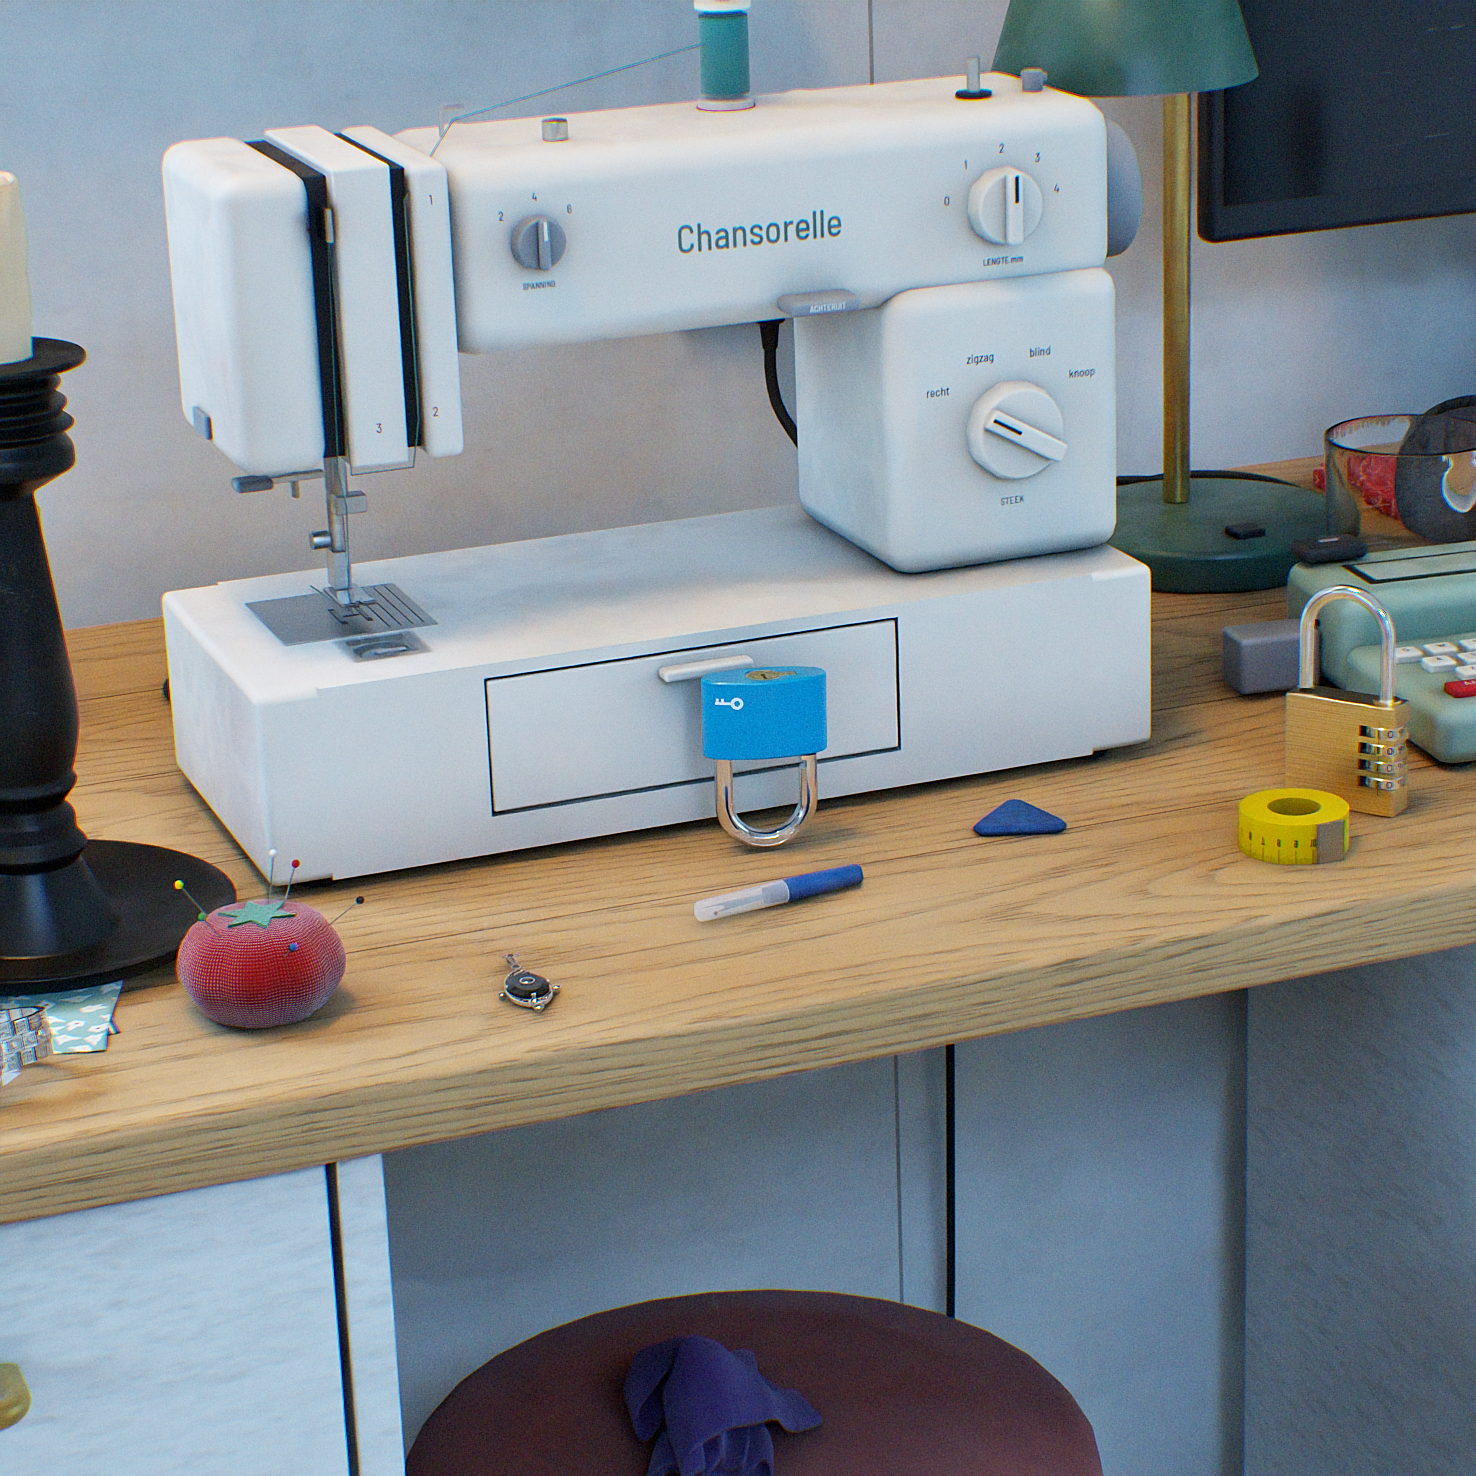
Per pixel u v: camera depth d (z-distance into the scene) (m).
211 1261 1.376
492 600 1.622
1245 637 1.727
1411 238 2.179
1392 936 1.505
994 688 1.626
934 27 2.033
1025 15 1.697
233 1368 1.392
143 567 1.958
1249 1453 2.323
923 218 1.586
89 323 1.910
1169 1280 2.330
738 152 1.549
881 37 2.023
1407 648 1.689
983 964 1.444
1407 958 2.045
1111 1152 2.286
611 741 1.566
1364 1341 2.158
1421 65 1.966
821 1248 2.230
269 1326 1.392
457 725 1.539
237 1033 1.405
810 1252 2.228
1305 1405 2.241
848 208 1.572
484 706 1.541
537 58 1.956
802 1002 1.417
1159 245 2.120
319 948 1.407
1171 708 1.728
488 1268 2.152
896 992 1.429
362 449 1.520
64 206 1.889
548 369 2.008
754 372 2.052
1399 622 1.713
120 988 1.449
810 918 1.495
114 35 1.873
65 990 1.441
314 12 1.907
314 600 1.629
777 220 1.562
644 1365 1.690
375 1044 1.391
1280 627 1.739
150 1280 1.369
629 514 2.049
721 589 1.625
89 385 1.919
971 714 1.625
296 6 1.902
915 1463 1.667
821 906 1.507
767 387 2.023
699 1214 2.192
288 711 1.510
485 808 1.554
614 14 1.965
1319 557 1.751
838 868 1.522
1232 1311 2.354
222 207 1.475
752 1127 2.189
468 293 1.524
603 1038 1.390
